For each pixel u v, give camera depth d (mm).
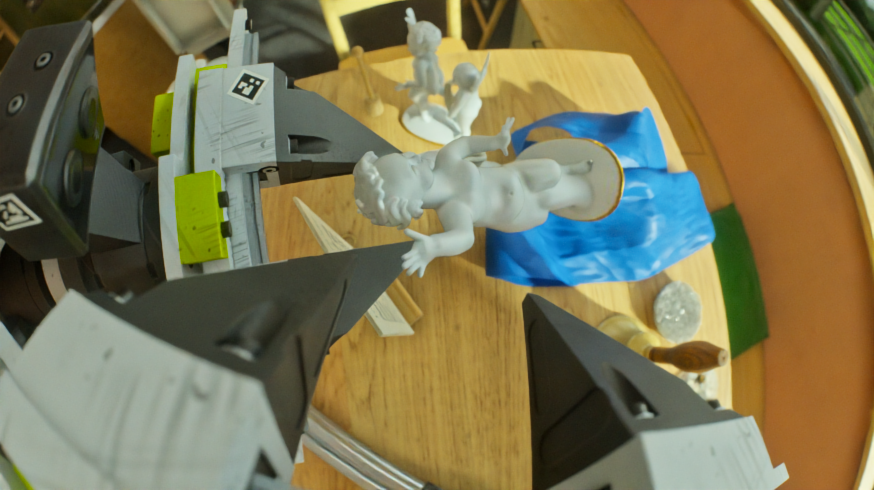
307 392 61
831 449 193
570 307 320
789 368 419
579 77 400
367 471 259
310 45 1439
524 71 405
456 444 290
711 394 268
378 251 133
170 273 78
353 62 797
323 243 178
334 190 369
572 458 52
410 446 292
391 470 274
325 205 365
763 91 434
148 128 928
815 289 360
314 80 421
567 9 837
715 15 487
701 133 692
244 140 99
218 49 1536
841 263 279
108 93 668
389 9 1482
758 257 561
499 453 285
